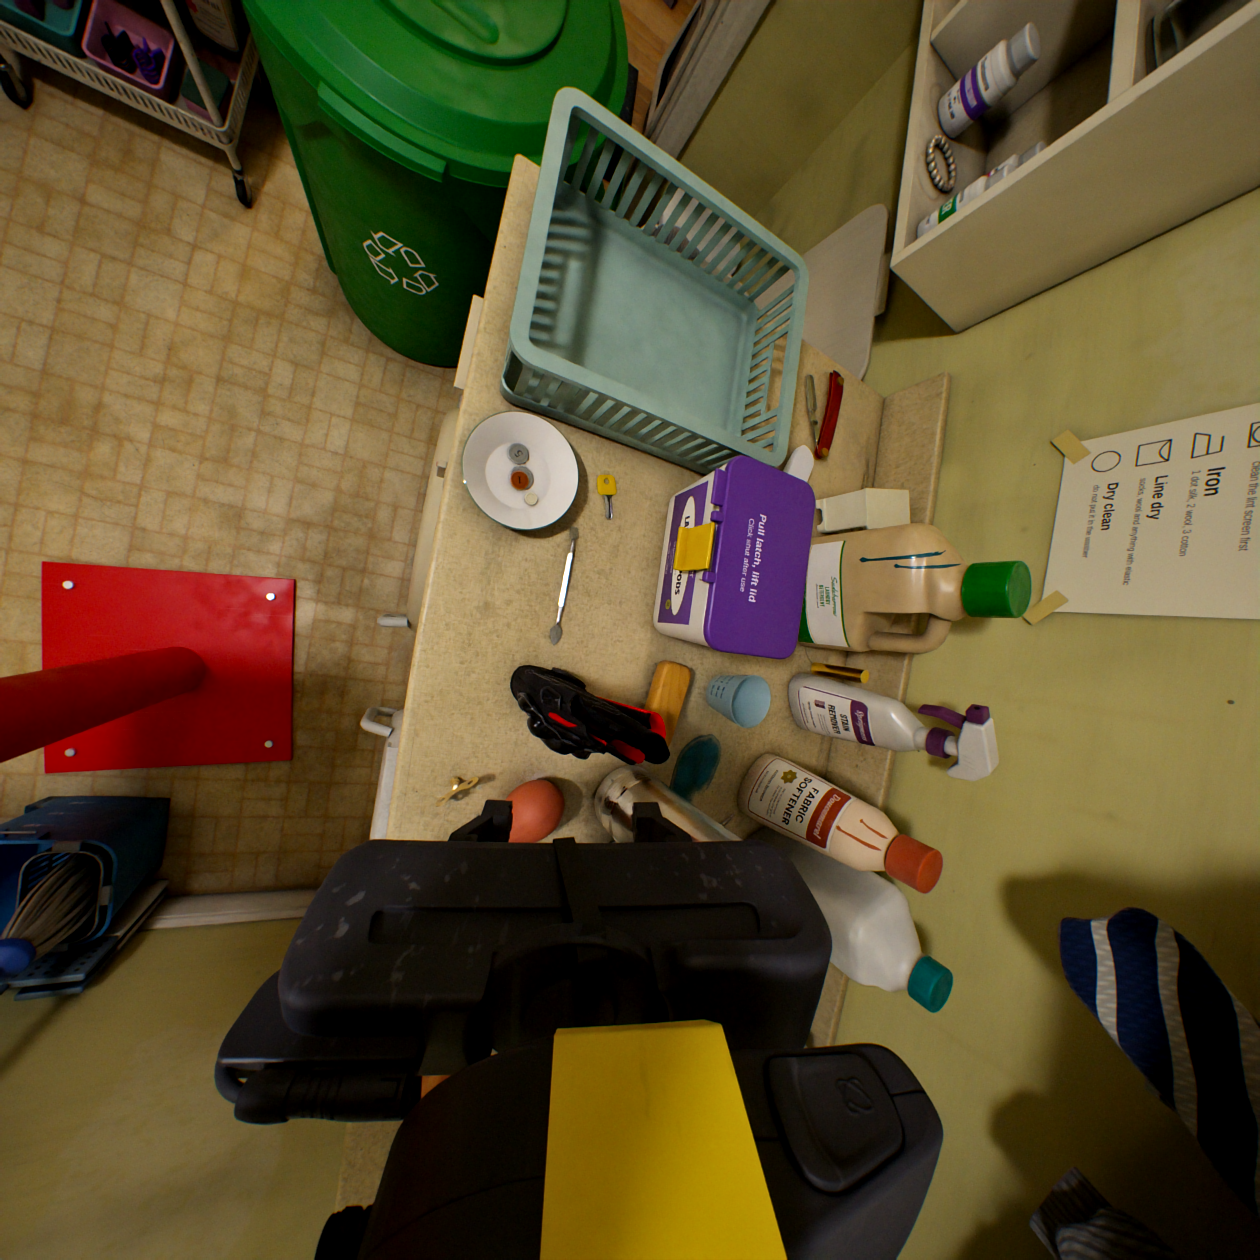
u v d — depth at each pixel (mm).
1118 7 339
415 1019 118
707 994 127
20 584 853
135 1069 644
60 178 827
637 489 494
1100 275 460
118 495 915
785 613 440
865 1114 87
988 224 445
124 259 884
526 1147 72
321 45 477
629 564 497
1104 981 295
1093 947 308
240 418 1005
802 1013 135
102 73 727
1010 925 450
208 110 780
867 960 432
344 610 1141
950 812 525
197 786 1018
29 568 858
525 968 128
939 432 594
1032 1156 396
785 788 540
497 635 436
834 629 542
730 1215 63
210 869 1039
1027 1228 388
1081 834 413
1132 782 387
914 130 514
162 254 912
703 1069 84
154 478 941
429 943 138
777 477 423
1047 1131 391
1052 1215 309
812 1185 75
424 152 547
